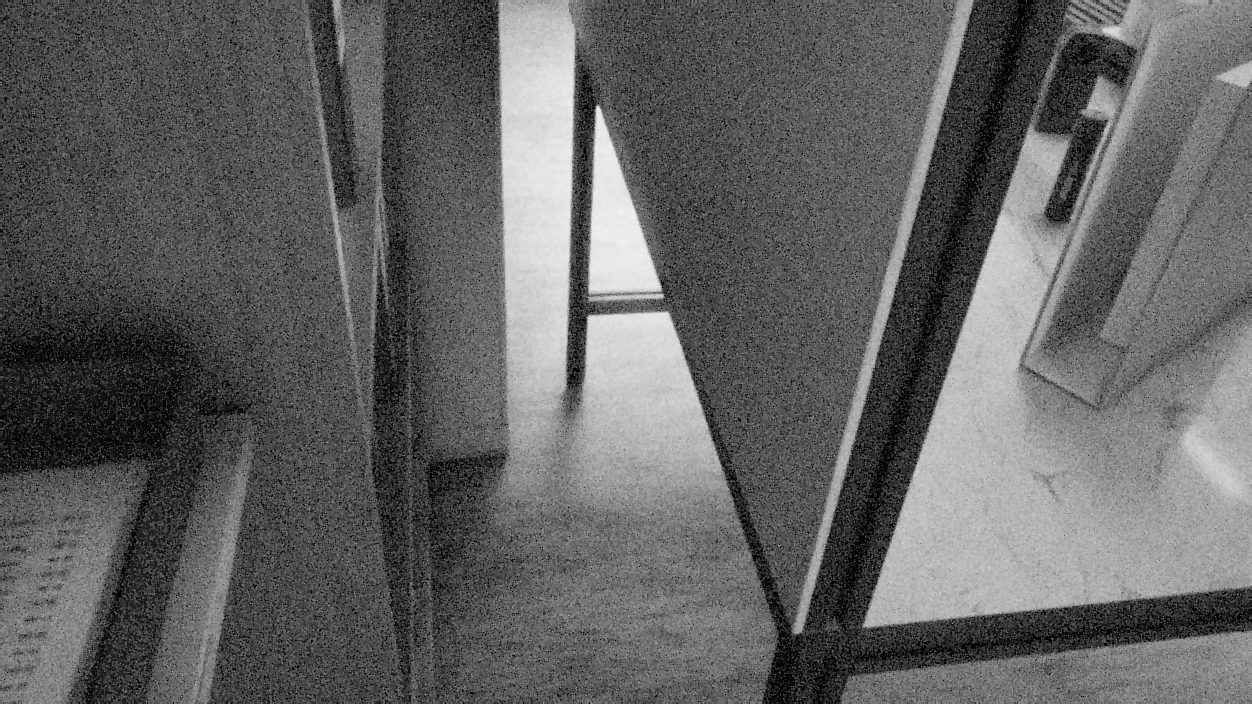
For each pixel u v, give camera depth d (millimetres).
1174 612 625
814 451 516
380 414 1148
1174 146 772
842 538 521
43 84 396
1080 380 784
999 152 388
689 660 1480
